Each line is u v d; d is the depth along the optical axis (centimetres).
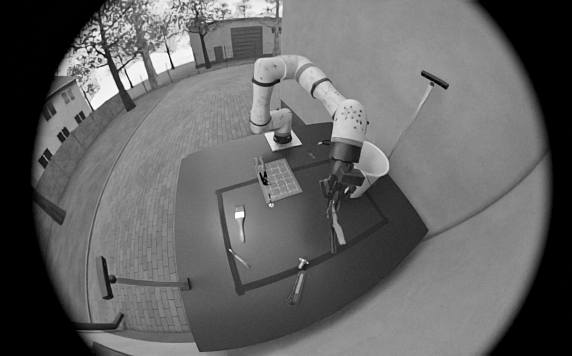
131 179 170.8
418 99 56.9
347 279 53.9
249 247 61.0
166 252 116.7
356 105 33.0
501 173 21.3
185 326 73.7
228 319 40.1
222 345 31.8
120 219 123.8
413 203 83.9
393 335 21.0
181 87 544.9
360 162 83.3
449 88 36.1
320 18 84.9
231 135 245.9
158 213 143.2
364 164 82.0
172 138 243.1
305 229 68.2
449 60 27.4
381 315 34.9
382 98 81.3
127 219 127.2
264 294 49.0
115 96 416.3
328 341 34.2
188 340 51.4
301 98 192.9
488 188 29.8
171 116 313.6
